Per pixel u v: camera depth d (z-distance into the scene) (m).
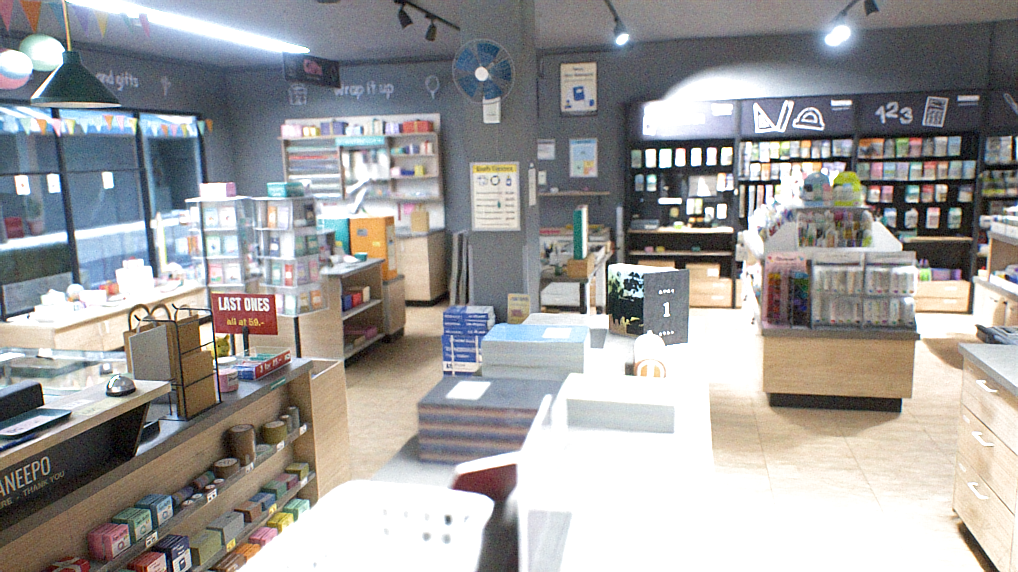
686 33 8.022
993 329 3.778
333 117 9.623
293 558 0.789
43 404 2.304
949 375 5.936
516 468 0.953
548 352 1.526
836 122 7.982
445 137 9.334
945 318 7.851
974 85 7.933
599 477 1.118
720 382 5.913
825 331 5.125
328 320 6.440
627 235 8.684
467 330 4.955
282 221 5.848
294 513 3.452
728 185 8.371
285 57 6.229
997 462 3.042
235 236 6.042
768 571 3.268
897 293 5.148
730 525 3.674
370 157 9.569
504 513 1.014
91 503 2.356
